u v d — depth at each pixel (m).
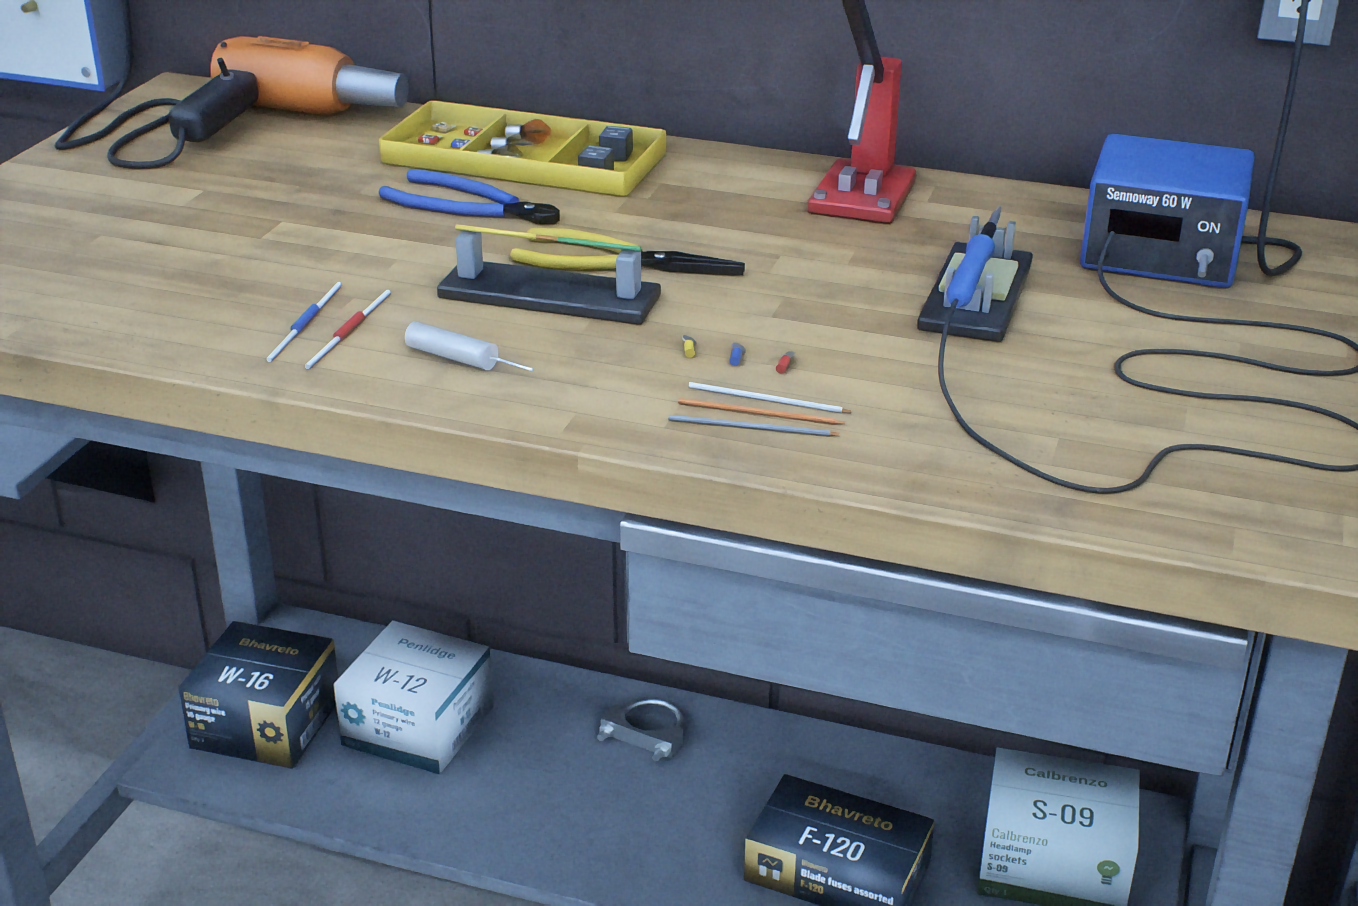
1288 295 1.487
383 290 1.484
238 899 2.106
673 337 1.414
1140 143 1.553
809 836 1.821
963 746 2.102
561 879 1.849
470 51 1.855
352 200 1.648
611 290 1.460
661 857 1.877
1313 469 1.246
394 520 2.214
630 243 1.540
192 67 1.976
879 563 1.230
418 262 1.532
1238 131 1.640
